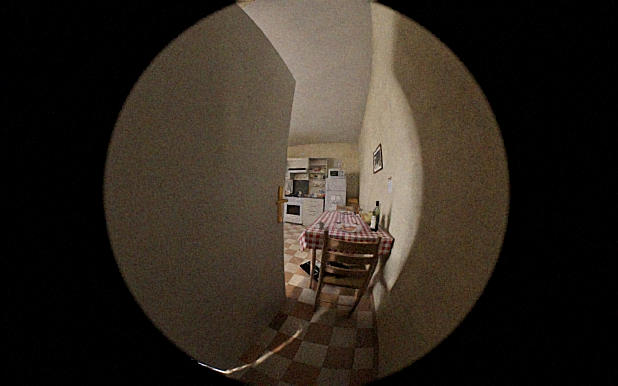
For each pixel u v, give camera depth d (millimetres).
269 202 599
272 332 399
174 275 116
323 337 377
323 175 3691
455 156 168
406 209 585
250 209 463
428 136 316
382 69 511
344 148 3474
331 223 1167
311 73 1025
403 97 424
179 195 181
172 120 119
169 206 151
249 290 398
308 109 1928
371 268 530
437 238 252
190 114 164
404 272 420
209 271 237
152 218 99
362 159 2569
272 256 623
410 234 486
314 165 3575
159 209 122
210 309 172
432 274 202
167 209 145
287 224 3369
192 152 206
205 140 239
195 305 129
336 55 674
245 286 380
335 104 1695
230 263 333
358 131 2590
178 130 147
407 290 313
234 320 242
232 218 369
